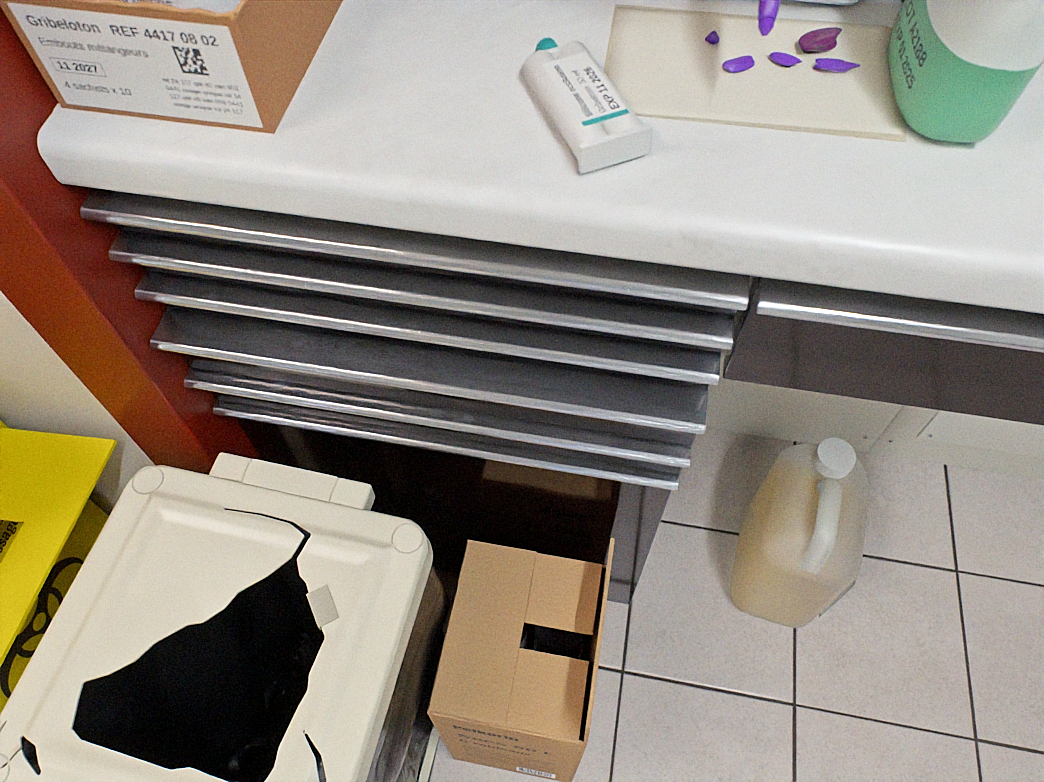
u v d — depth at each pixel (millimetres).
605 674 1158
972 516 1281
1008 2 406
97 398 728
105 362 664
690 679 1153
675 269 517
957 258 446
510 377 637
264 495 734
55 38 472
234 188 504
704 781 1082
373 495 755
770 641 1180
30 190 510
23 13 461
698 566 1243
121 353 646
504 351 599
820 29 537
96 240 581
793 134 496
